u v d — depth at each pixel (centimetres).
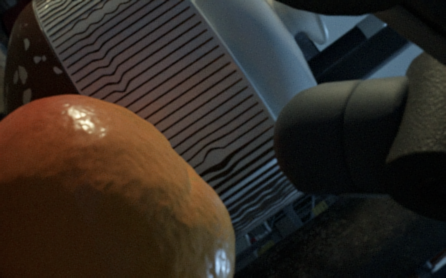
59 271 11.8
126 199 12.2
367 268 222.7
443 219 8.5
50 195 12.1
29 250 11.9
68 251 11.8
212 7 20.2
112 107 14.5
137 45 19.7
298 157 9.2
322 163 9.0
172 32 19.6
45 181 12.3
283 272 230.3
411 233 223.7
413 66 8.8
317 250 230.0
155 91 19.3
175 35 19.6
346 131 8.7
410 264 225.5
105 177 12.3
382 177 8.3
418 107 8.1
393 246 223.6
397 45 754.0
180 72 19.3
